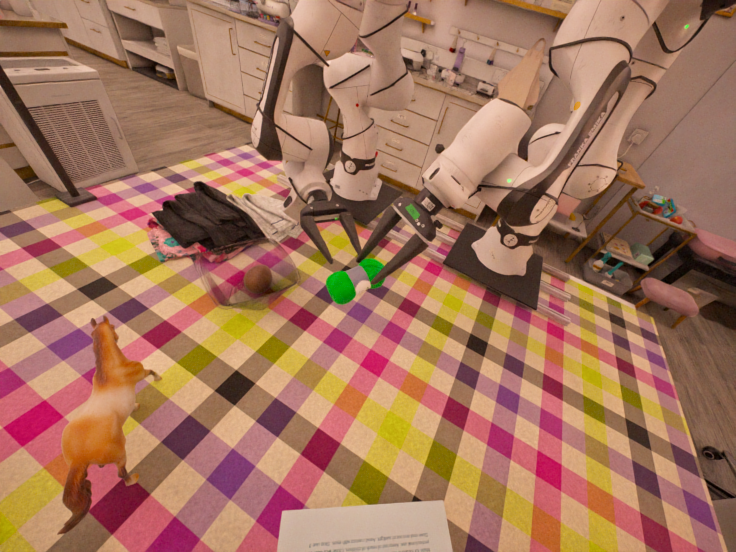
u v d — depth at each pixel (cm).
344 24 48.9
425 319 70.5
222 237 69.0
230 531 37.6
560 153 43.2
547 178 44.1
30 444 39.4
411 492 44.9
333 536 31.3
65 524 32.5
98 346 36.2
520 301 79.2
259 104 58.3
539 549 43.3
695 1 41.6
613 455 56.2
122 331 52.8
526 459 52.1
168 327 55.2
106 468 39.3
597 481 52.1
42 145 63.4
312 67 266.4
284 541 30.2
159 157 223.4
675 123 201.1
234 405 48.1
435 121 220.5
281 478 42.6
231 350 54.6
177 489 39.3
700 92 187.9
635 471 54.9
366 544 31.4
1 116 147.1
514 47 211.5
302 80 262.5
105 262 62.4
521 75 192.3
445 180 41.9
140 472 39.8
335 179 98.4
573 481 51.2
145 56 319.4
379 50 67.1
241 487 40.9
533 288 84.5
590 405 63.2
